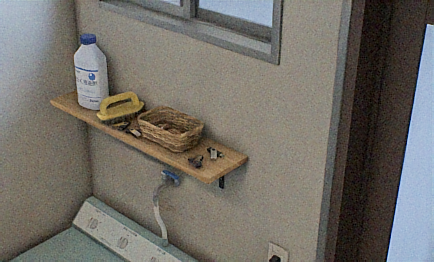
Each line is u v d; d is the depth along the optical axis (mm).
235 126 1818
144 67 2016
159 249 2182
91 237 2356
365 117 1581
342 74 1491
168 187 2152
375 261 1777
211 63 1797
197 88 1875
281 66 1622
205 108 1881
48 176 2323
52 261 2239
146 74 2021
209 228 2072
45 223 2386
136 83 2074
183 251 2223
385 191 1670
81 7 2141
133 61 2045
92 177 2484
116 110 2004
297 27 1544
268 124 1725
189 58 1854
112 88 2179
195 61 1840
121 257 2251
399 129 1575
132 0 2008
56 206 2400
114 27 2052
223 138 1872
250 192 1872
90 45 2009
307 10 1507
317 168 1657
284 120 1679
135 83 2078
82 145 2399
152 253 2189
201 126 1837
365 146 1638
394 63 1521
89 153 2437
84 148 2411
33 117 2187
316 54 1533
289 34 1569
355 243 1787
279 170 1757
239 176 1881
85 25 2161
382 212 1701
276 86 1657
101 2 2042
